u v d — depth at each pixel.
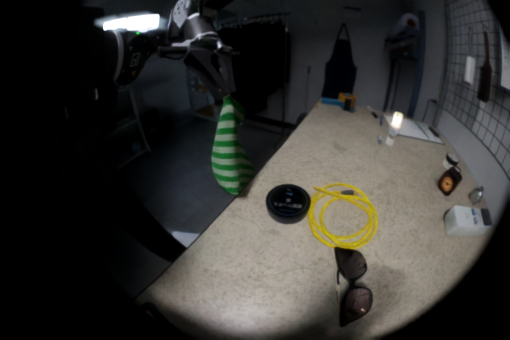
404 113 1.180
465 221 0.079
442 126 0.523
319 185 0.301
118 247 0.309
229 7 1.974
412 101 0.756
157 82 1.826
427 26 0.605
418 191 0.242
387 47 1.061
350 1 1.326
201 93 2.315
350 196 0.260
